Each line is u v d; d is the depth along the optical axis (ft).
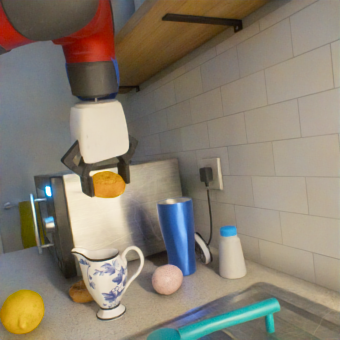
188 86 3.013
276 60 2.059
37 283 2.731
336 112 1.752
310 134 1.919
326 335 1.551
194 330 1.517
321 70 1.793
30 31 1.233
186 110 3.108
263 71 2.170
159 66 3.278
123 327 1.845
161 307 2.021
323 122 1.831
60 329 1.918
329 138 1.813
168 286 2.105
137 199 2.882
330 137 1.806
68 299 2.326
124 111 4.659
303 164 1.996
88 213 2.678
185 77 3.035
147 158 4.110
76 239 2.634
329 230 1.903
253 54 2.227
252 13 2.217
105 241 2.747
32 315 1.873
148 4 1.954
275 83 2.094
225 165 2.695
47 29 1.250
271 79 2.119
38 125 6.089
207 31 2.453
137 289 2.339
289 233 2.182
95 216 2.706
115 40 2.523
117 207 2.795
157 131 3.737
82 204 2.655
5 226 5.839
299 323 1.678
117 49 2.588
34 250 3.839
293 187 2.092
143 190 2.909
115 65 1.765
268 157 2.248
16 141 5.915
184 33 2.429
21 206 5.749
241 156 2.499
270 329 1.616
